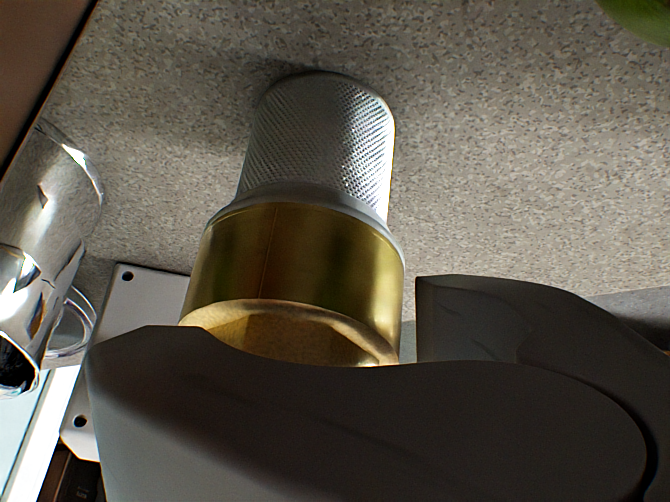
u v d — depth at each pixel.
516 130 0.256
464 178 0.282
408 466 0.084
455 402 0.099
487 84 0.240
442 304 0.163
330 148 0.223
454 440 0.089
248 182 0.225
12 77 0.057
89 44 0.246
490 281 0.164
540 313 0.130
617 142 0.255
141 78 0.257
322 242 0.193
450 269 0.338
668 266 0.315
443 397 0.100
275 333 0.183
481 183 0.283
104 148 0.293
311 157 0.221
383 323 0.193
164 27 0.236
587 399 0.097
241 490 0.088
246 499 0.088
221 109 0.265
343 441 0.090
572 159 0.265
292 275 0.185
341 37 0.231
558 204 0.288
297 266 0.187
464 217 0.303
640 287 0.332
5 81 0.056
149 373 0.118
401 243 0.325
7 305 0.249
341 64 0.240
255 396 0.104
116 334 0.346
